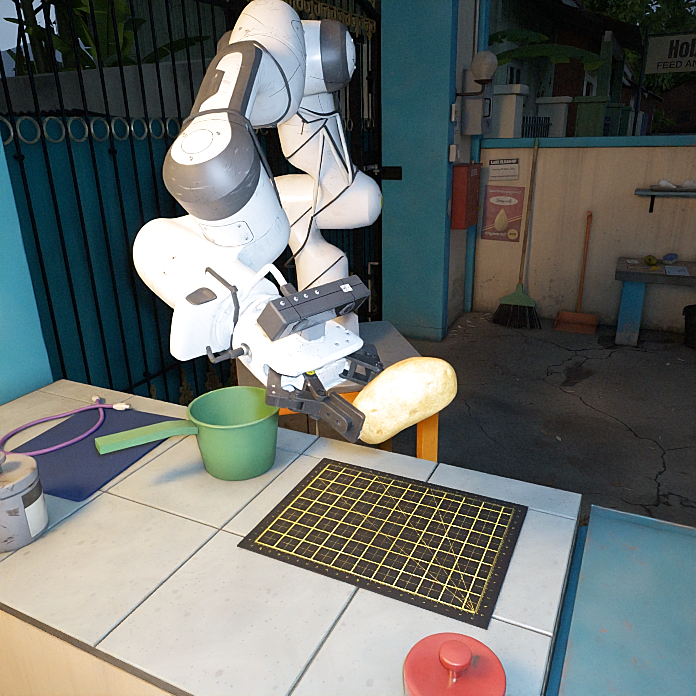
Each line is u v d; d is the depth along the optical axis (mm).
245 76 662
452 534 718
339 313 588
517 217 3956
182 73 4744
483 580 645
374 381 536
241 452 821
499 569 660
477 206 3735
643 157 3528
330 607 617
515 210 3947
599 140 3587
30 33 6433
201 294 589
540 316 4103
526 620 594
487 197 4000
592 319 3922
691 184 3369
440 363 522
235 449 817
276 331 523
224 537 728
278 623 599
